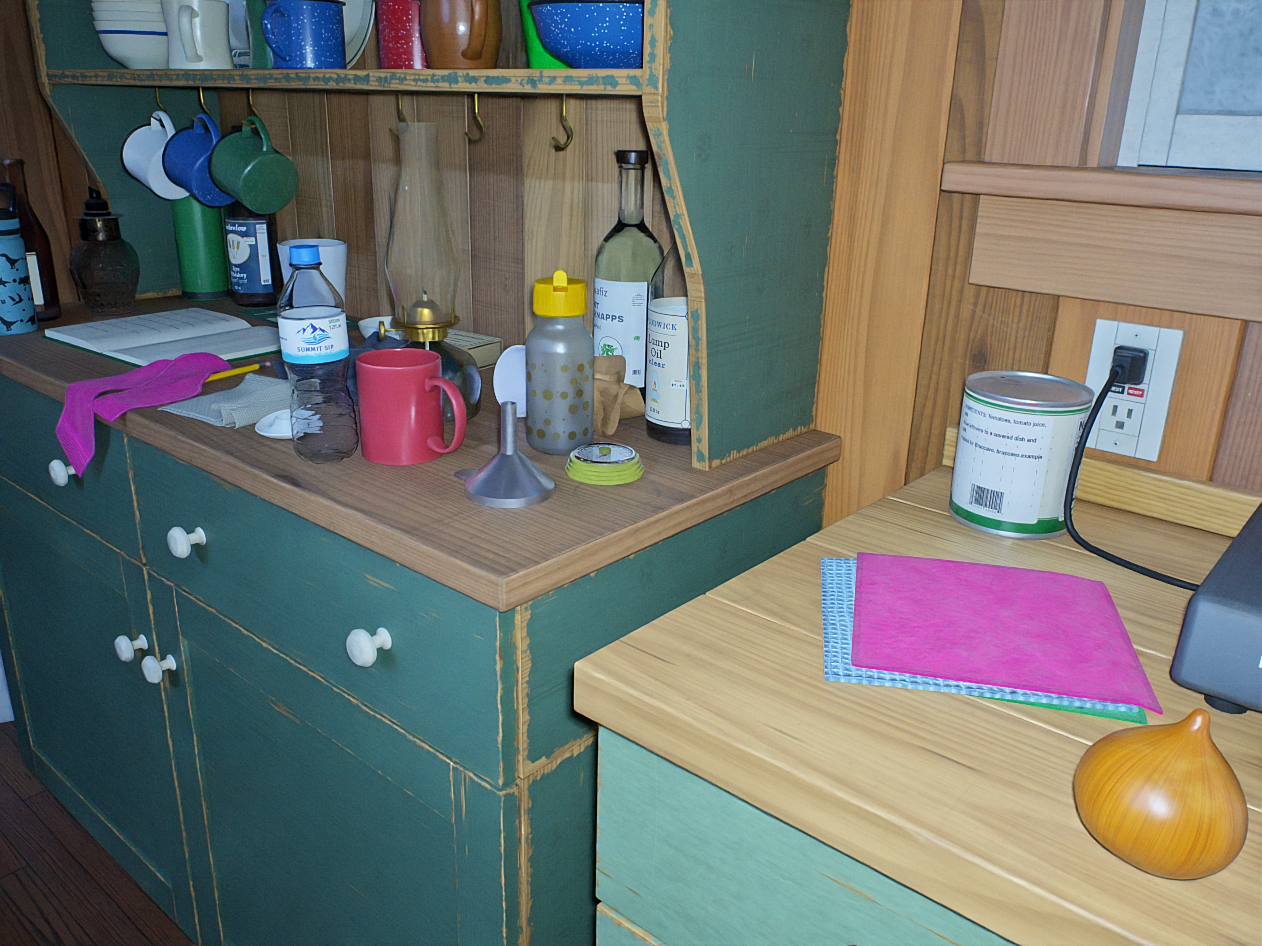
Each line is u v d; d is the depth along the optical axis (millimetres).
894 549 826
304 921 1188
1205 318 859
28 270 1471
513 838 870
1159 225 850
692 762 596
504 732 829
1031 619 704
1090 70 854
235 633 1107
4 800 1850
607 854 705
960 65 942
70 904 1618
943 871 499
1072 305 927
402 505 888
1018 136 904
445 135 1398
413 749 920
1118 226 870
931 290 1012
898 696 618
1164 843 449
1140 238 861
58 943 1544
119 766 1492
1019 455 830
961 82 945
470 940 934
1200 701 622
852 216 1048
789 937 609
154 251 1735
